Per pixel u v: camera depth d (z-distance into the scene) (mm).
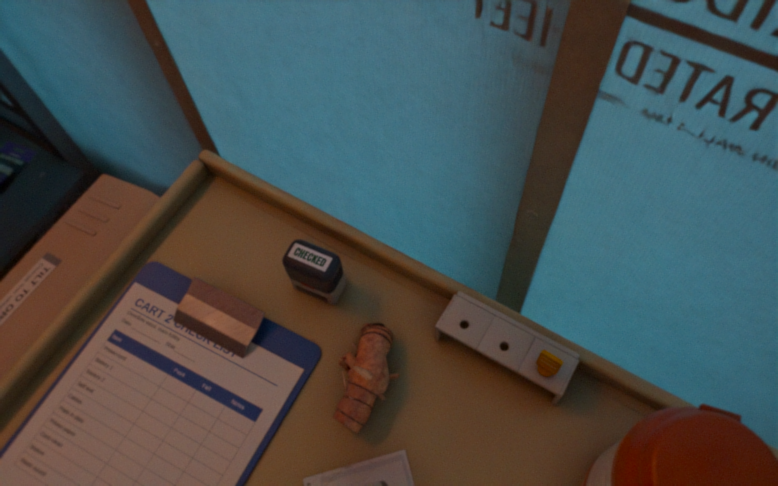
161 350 693
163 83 1057
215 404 665
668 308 787
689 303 755
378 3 630
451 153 769
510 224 826
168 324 706
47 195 1473
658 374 943
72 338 706
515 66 597
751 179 555
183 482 631
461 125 714
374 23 657
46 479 635
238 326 691
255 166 1132
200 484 629
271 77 855
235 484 629
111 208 838
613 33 507
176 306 716
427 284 712
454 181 816
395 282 726
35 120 1390
